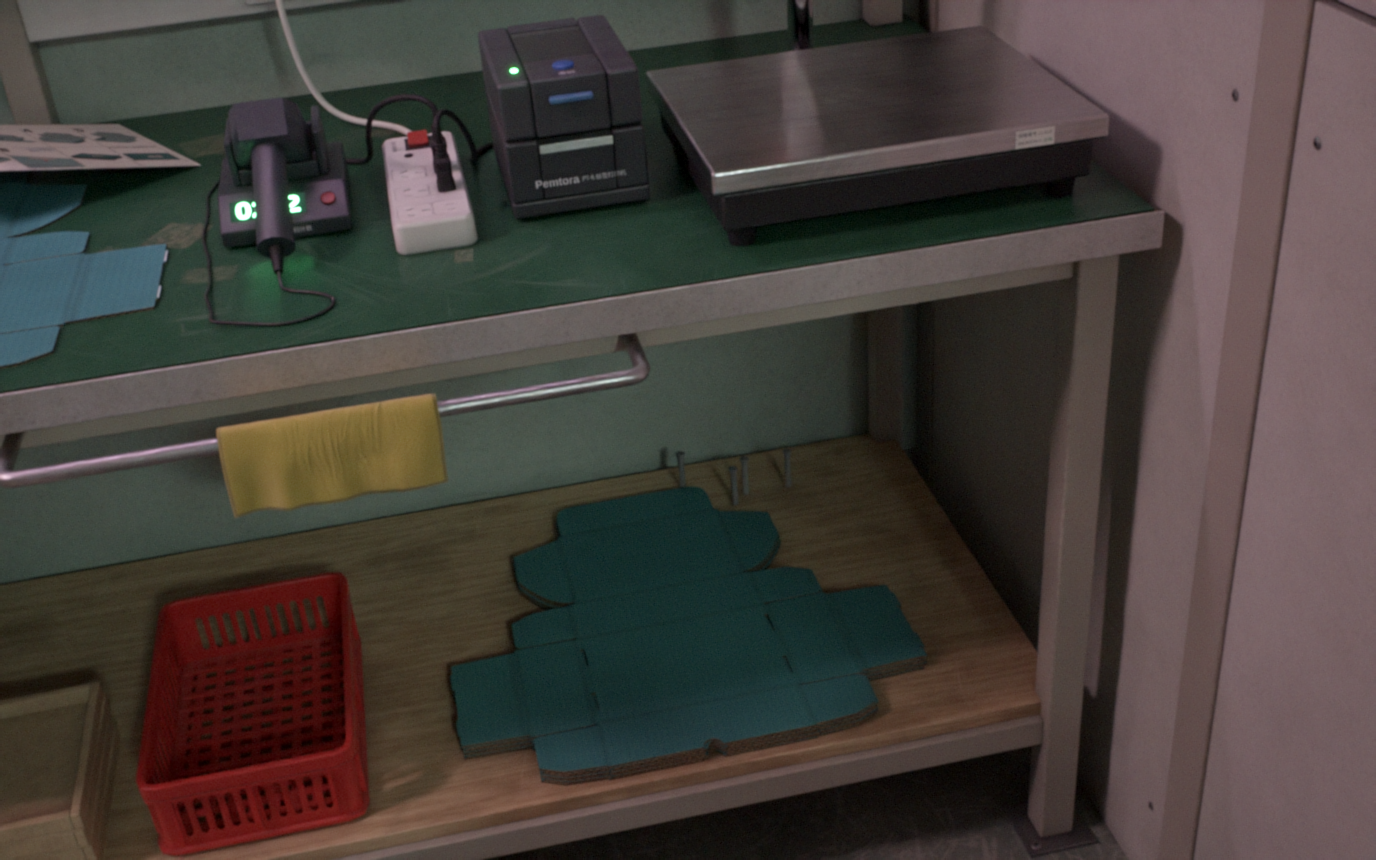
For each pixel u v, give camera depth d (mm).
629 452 2186
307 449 1236
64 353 1272
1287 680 1329
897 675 1757
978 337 1947
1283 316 1235
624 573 1930
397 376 1328
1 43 1686
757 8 1901
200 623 1941
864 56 1534
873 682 1749
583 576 1931
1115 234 1356
